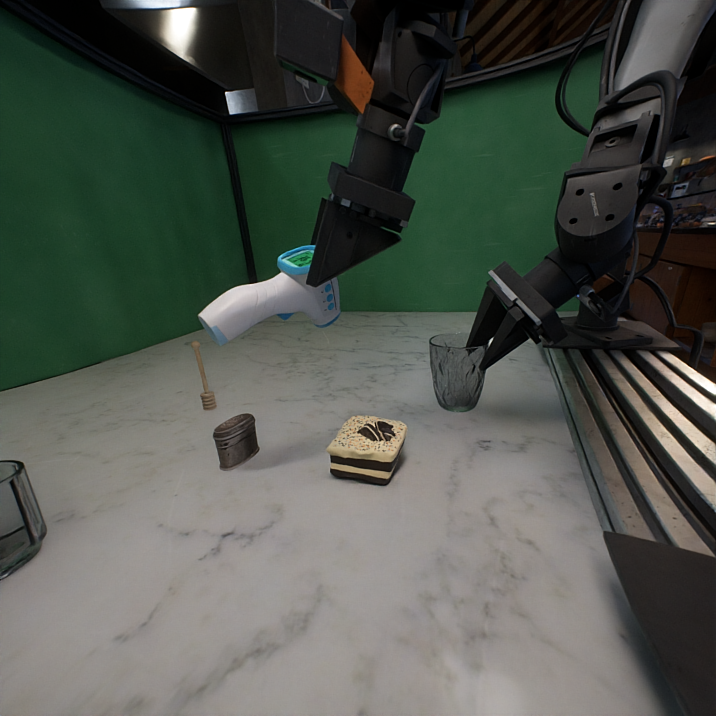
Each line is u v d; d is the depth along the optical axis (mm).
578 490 395
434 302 1241
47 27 848
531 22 6513
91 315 895
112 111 945
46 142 833
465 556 324
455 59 5585
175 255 1089
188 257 1135
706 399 481
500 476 421
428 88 323
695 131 11579
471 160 1086
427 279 1226
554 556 321
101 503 424
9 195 786
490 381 672
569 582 300
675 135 11670
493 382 667
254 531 365
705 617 234
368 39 357
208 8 2922
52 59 870
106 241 916
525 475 421
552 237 1092
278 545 347
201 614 293
